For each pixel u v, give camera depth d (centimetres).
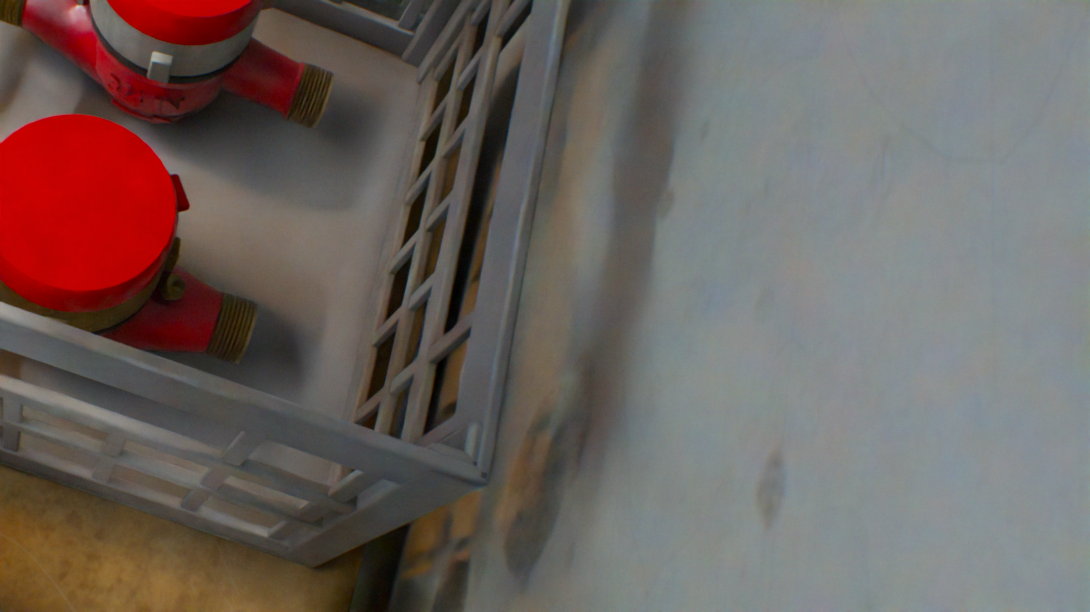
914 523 22.8
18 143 42.6
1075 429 19.9
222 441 51.8
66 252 41.1
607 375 40.0
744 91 37.7
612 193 46.1
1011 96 24.7
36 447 50.0
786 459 27.8
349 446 33.2
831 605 24.3
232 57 51.0
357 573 51.5
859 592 23.6
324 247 57.0
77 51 53.7
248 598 50.0
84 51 53.5
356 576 51.4
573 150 53.1
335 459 34.7
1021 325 22.0
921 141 27.2
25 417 42.9
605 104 51.0
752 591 27.2
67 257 41.1
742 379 31.2
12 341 33.4
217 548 50.6
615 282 42.4
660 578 31.6
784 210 32.3
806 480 26.8
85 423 39.5
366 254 57.3
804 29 35.1
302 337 54.7
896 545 23.1
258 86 54.0
